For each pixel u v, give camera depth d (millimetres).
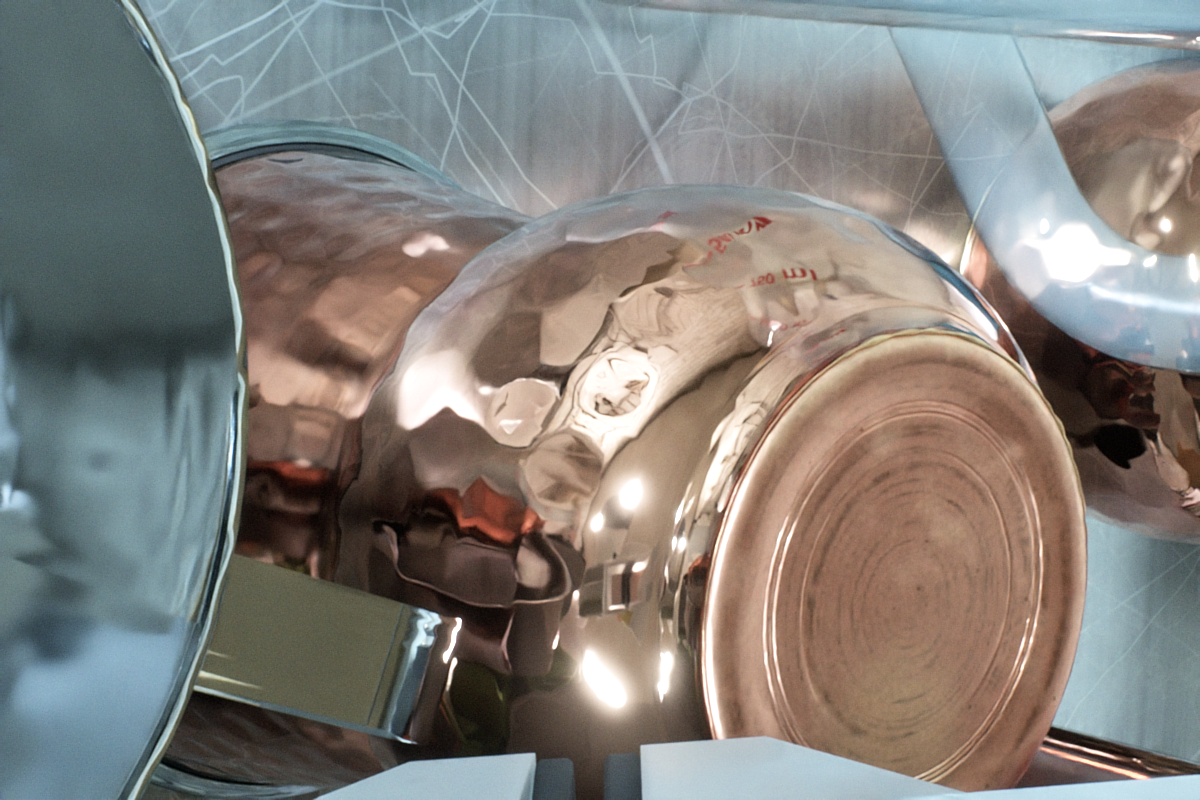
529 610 197
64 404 174
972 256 349
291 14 281
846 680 205
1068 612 222
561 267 210
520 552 197
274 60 280
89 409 171
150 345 163
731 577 194
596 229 214
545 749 200
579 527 196
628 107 315
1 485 181
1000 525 216
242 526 236
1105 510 344
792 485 198
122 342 166
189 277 157
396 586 206
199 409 158
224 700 248
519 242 219
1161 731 403
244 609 170
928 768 213
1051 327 330
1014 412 214
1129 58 380
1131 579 394
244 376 154
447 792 114
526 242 218
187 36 273
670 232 209
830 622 203
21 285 178
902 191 350
